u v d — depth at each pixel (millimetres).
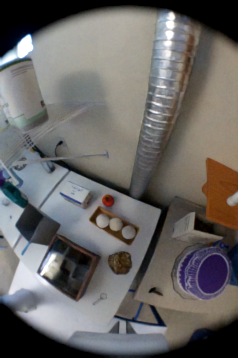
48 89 383
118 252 455
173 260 488
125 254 444
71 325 258
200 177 451
